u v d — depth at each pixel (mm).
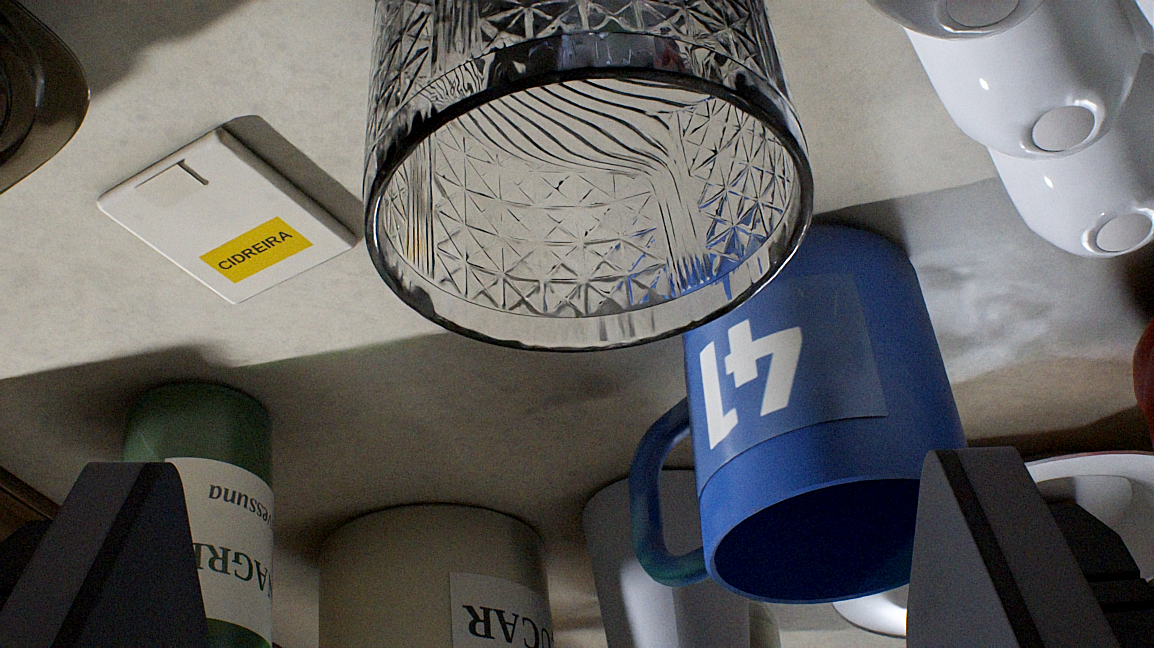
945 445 389
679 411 465
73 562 99
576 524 572
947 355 496
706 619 511
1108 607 98
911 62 378
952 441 393
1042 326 486
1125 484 577
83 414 481
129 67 354
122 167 384
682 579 439
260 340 455
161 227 398
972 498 105
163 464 113
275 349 459
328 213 406
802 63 375
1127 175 372
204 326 446
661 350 478
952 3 309
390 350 465
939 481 111
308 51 357
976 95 348
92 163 381
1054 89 337
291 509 545
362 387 481
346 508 547
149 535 108
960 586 104
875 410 386
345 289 437
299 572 589
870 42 371
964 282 461
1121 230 381
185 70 357
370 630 520
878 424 383
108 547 101
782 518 450
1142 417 546
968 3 309
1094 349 502
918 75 382
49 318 436
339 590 539
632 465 471
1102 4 337
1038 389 520
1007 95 342
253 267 416
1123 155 372
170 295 432
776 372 398
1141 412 543
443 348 466
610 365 482
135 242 410
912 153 408
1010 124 347
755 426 394
